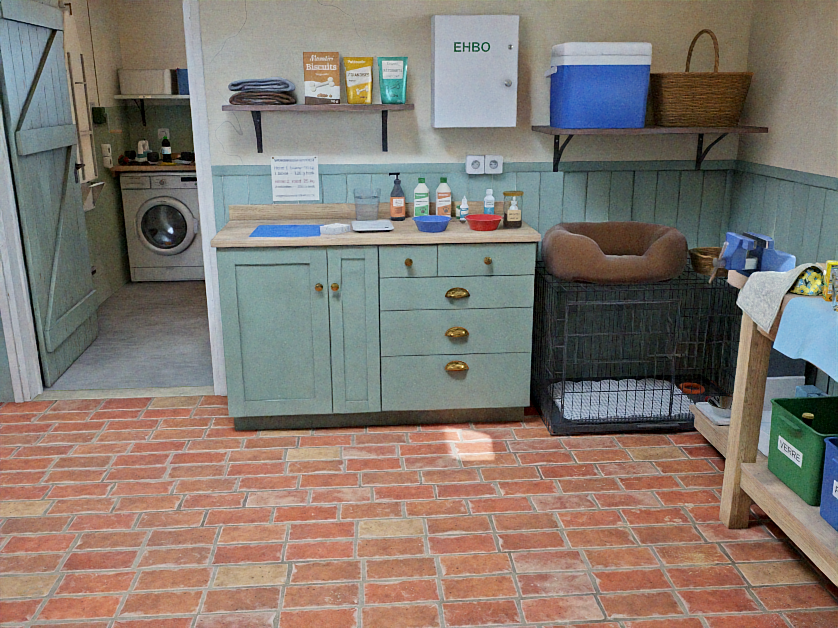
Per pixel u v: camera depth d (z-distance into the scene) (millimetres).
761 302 2241
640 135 3602
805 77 3087
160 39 6065
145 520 2691
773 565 2421
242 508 2769
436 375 3321
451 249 3173
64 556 2488
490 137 3551
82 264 4444
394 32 3397
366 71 3359
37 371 3786
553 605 2238
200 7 3310
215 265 3602
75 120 4902
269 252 3121
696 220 3725
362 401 3329
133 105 6187
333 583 2344
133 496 2854
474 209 3610
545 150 3587
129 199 5823
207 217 3538
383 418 3434
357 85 3357
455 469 3043
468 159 3525
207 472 3027
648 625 2153
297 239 3100
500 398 3373
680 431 3369
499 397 3371
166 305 5393
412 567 2418
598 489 2885
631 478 2965
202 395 3798
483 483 2934
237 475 3003
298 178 3527
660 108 3334
